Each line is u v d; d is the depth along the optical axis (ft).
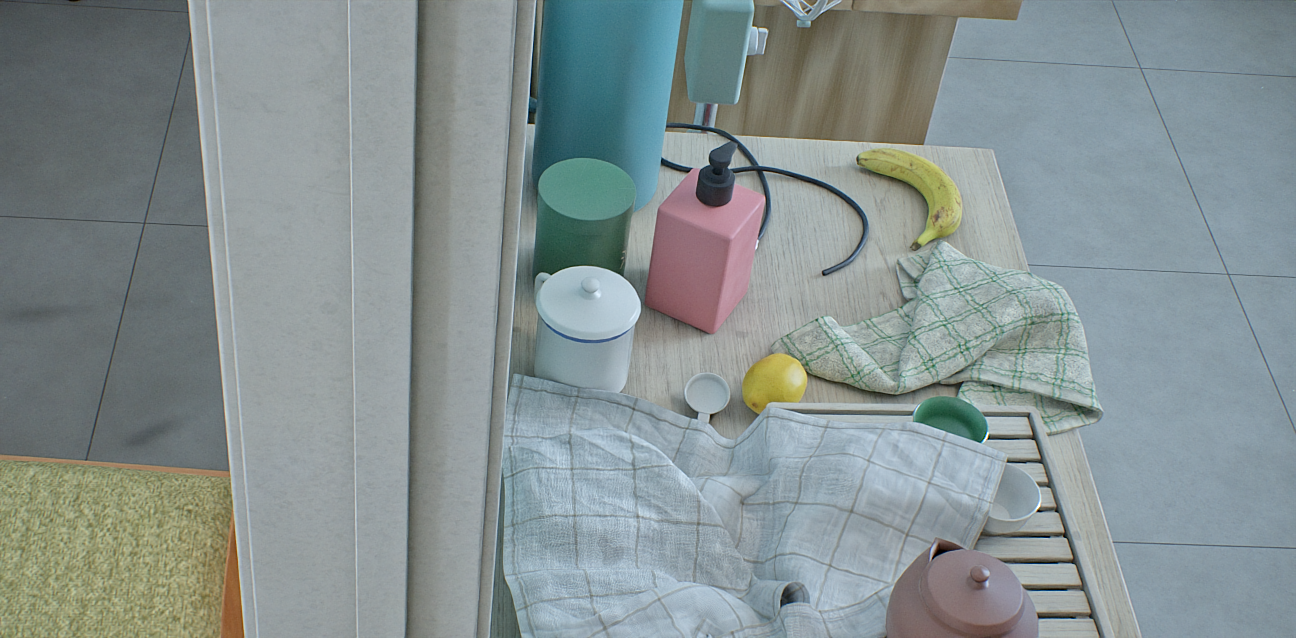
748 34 6.546
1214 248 10.016
